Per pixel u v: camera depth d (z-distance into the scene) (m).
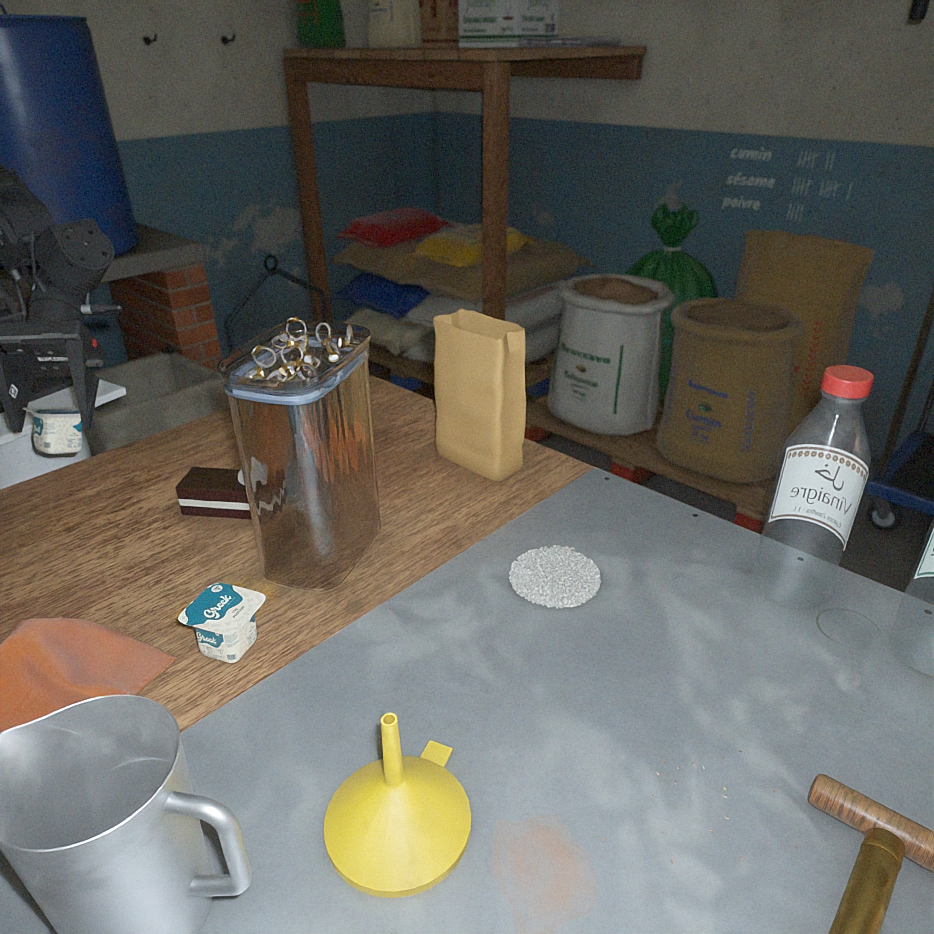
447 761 0.598
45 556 0.842
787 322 2.138
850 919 0.466
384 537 0.868
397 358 3.244
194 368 2.391
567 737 0.617
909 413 2.572
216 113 2.786
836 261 2.300
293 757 0.603
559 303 3.103
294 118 2.977
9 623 0.745
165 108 2.647
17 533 0.882
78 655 0.676
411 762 0.568
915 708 0.641
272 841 0.540
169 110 2.660
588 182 3.101
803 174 2.516
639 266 2.757
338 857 0.517
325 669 0.687
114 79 2.497
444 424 1.001
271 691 0.664
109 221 2.193
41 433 0.873
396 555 0.838
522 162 3.293
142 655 0.703
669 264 2.676
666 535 0.867
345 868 0.511
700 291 2.643
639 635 0.722
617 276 2.605
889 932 0.482
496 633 0.726
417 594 0.778
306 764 0.597
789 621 0.738
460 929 0.485
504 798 0.568
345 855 0.515
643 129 2.847
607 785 0.578
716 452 2.271
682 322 2.196
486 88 2.281
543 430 2.815
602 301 2.345
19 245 0.854
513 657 0.698
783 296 2.374
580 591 0.766
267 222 3.095
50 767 0.462
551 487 0.962
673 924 0.487
